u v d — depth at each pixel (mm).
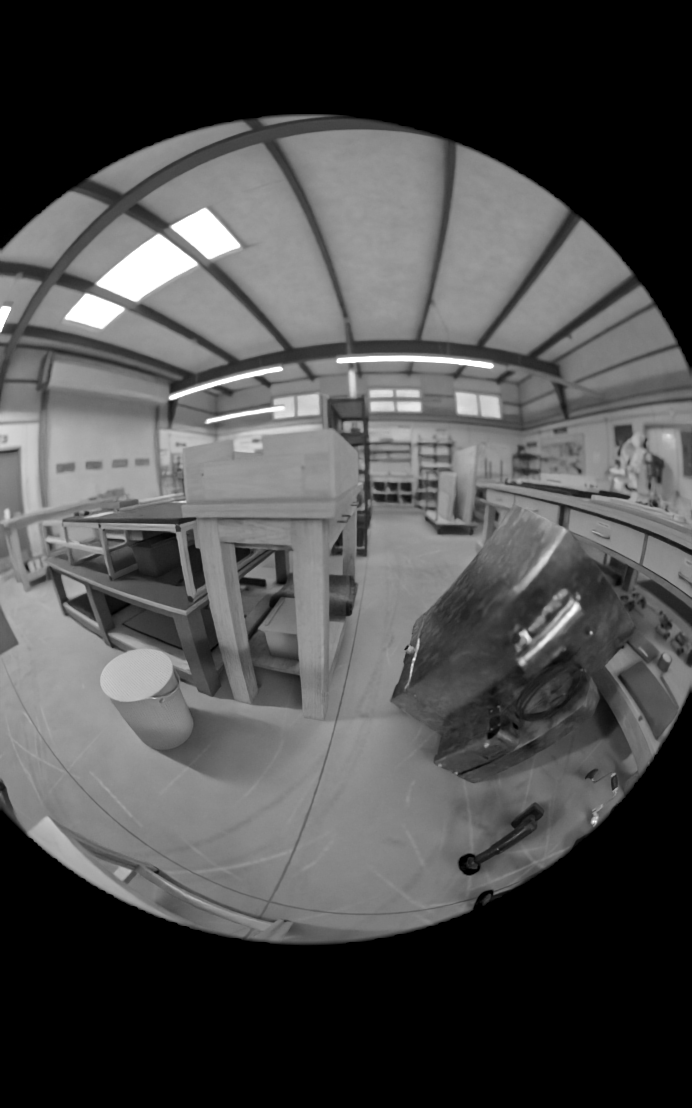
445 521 3758
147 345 3607
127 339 3119
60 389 2627
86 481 3737
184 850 237
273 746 747
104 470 4155
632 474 954
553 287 1101
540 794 233
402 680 734
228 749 714
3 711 347
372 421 6755
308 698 860
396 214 1058
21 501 2379
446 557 2737
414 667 738
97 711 721
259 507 682
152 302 2360
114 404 4113
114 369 3874
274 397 7412
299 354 4706
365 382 6532
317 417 7073
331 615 1385
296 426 7365
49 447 2799
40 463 2683
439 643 705
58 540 1271
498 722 439
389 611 1736
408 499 6963
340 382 6718
